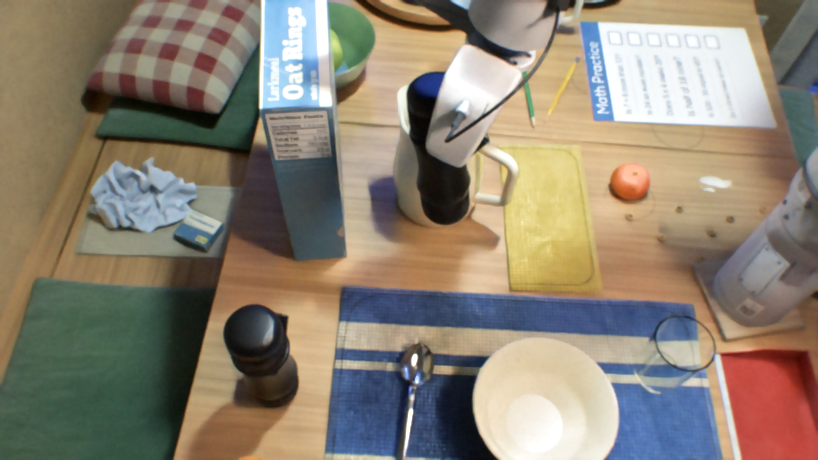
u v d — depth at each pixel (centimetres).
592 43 108.6
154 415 102.1
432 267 87.0
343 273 86.2
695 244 90.2
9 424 101.0
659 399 78.7
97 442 99.7
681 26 111.4
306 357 80.2
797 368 81.3
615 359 81.1
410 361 79.6
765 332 82.8
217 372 78.9
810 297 86.6
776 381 80.4
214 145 131.5
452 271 86.8
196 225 121.3
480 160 81.8
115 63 126.9
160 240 122.0
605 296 85.7
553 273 86.7
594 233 90.5
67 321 109.7
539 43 53.4
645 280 87.1
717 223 92.0
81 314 110.2
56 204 125.4
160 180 125.1
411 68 105.0
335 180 72.4
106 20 141.9
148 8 133.0
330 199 75.5
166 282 118.0
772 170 97.0
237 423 75.9
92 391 103.4
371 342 81.1
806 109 140.0
